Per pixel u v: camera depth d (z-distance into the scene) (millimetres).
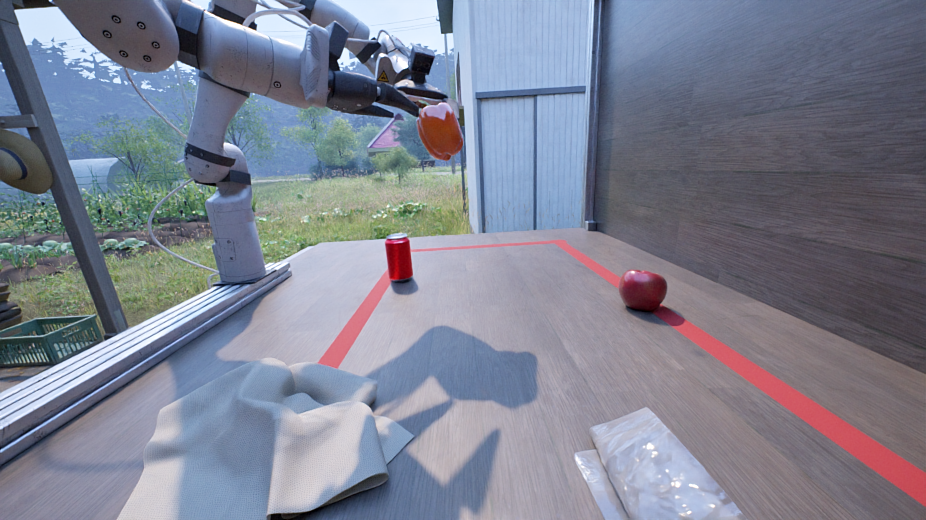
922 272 413
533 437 354
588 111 1295
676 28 828
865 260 471
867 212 465
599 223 1347
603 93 1243
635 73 1022
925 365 416
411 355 524
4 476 342
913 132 414
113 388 472
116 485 325
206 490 312
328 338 593
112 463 351
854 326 489
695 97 778
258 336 615
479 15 3924
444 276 898
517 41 3996
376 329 617
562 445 342
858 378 415
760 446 328
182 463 344
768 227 615
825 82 507
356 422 356
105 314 2333
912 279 423
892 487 282
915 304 421
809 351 476
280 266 939
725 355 478
